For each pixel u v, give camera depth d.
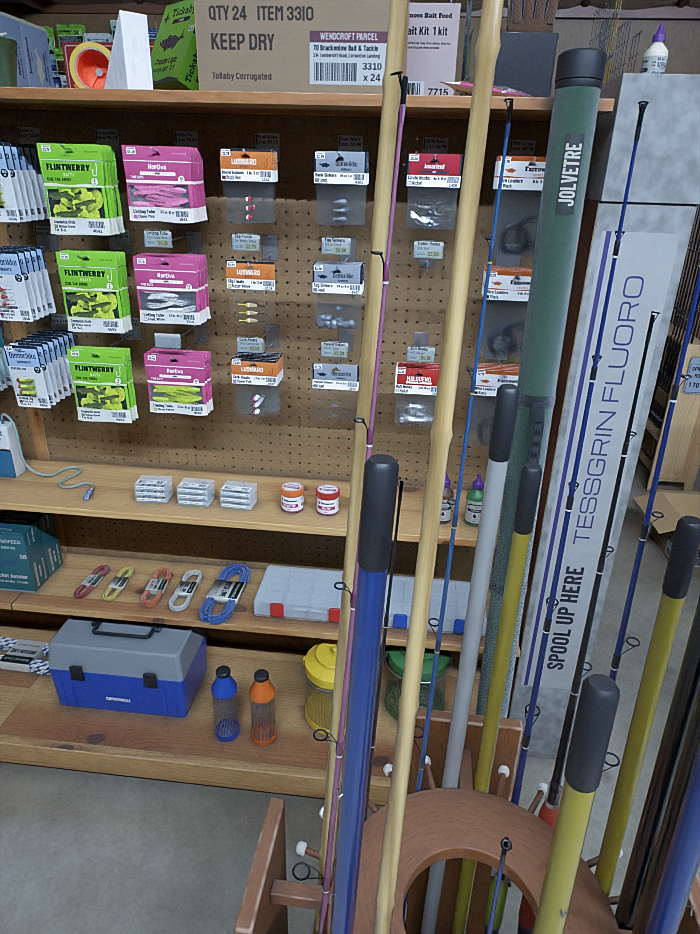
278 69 1.106
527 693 1.637
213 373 1.579
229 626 1.586
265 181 1.211
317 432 1.615
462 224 0.302
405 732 0.423
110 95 1.137
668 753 0.576
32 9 4.385
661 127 1.089
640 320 1.228
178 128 1.357
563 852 0.398
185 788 1.610
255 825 1.524
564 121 1.021
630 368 1.268
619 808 0.673
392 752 1.583
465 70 2.699
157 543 1.809
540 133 1.290
